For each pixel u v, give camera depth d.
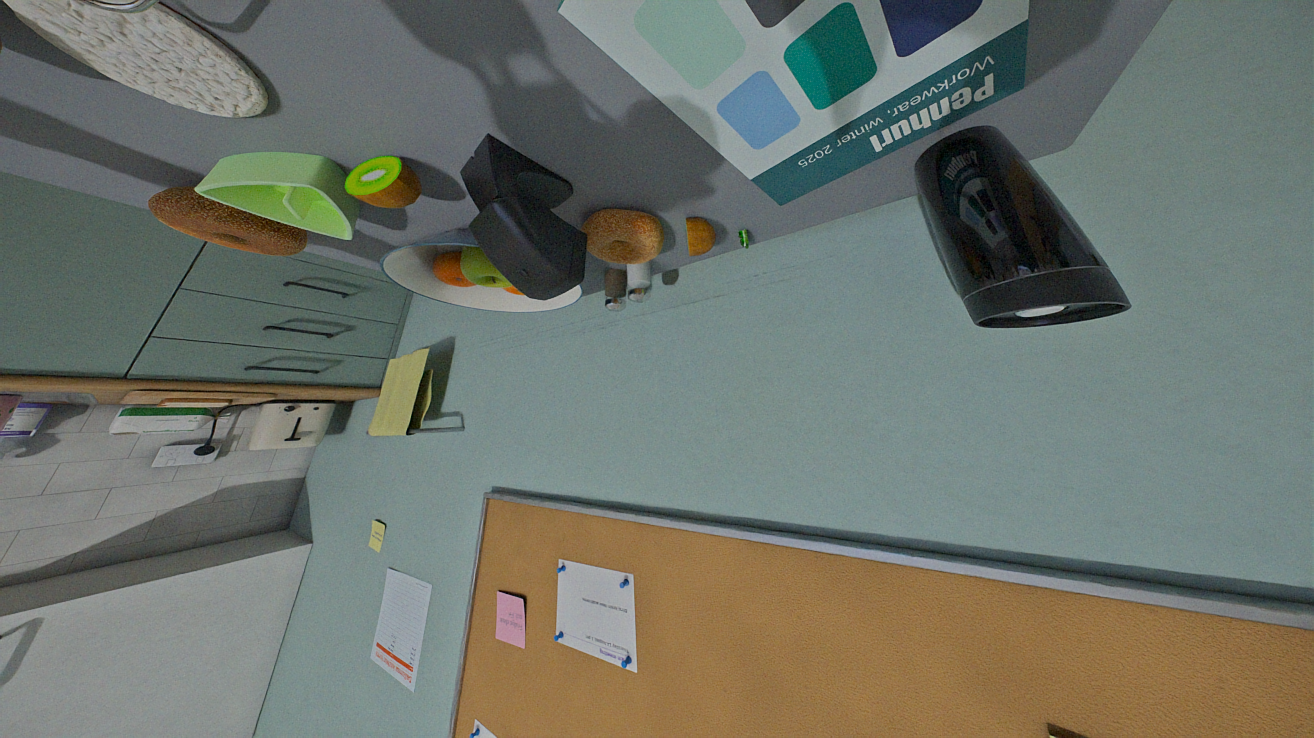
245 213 0.313
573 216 0.382
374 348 1.104
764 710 0.318
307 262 1.024
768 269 0.473
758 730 0.316
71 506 0.904
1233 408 0.236
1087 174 0.317
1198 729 0.202
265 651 0.923
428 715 0.565
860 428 0.356
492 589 0.558
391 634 0.685
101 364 0.707
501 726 0.468
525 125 0.261
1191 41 0.305
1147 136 0.302
